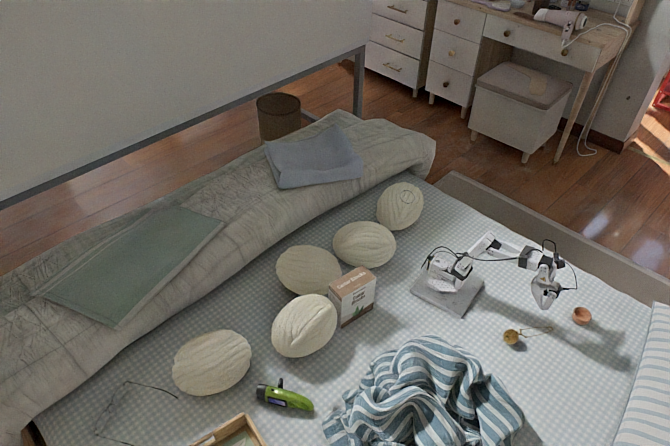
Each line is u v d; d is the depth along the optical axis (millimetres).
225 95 1846
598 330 1404
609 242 2421
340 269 1445
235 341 1216
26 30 1275
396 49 3280
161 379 1272
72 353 1178
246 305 1456
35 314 1268
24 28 1270
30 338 1211
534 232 2456
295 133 2044
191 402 1230
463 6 2790
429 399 1074
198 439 1163
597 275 2250
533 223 2505
